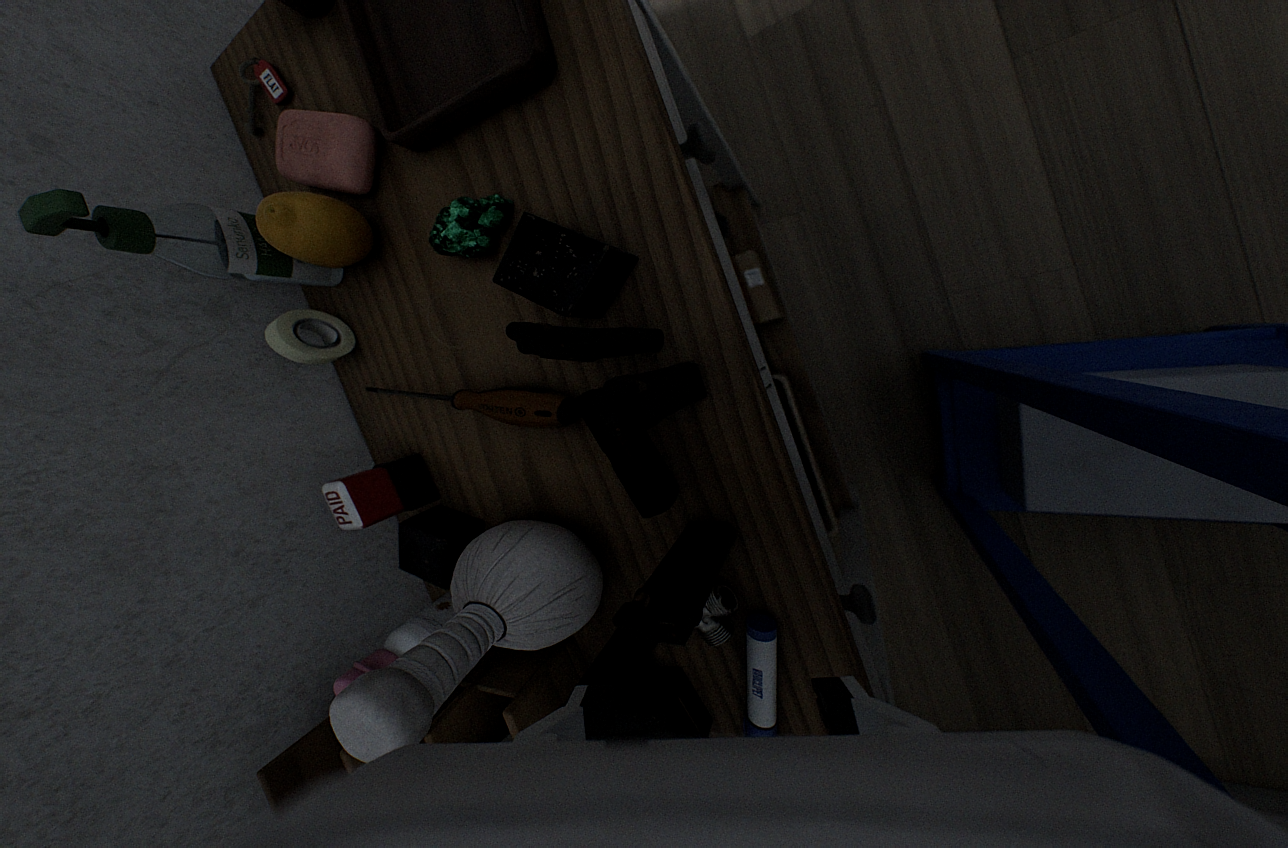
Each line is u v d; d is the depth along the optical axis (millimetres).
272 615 302
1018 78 731
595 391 236
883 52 799
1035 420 624
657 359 248
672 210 226
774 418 242
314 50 311
